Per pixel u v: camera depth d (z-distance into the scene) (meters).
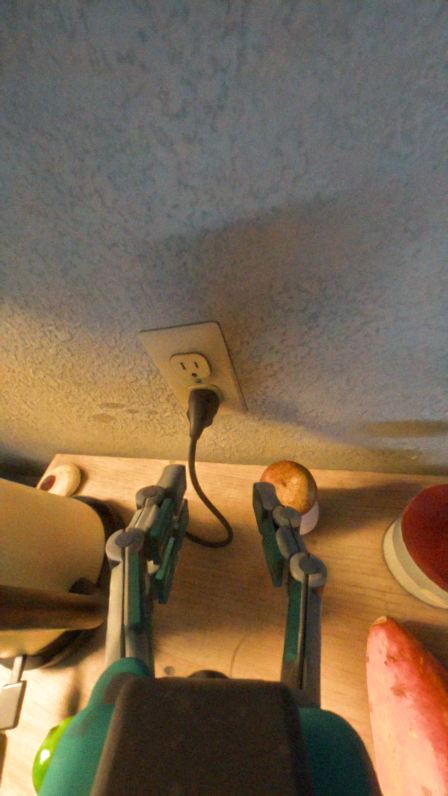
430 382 0.195
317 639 0.088
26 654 0.253
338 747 0.052
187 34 0.092
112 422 0.355
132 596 0.085
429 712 0.152
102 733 0.054
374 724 0.168
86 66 0.102
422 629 0.213
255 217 0.132
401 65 0.088
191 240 0.146
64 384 0.299
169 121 0.110
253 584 0.265
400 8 0.080
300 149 0.109
